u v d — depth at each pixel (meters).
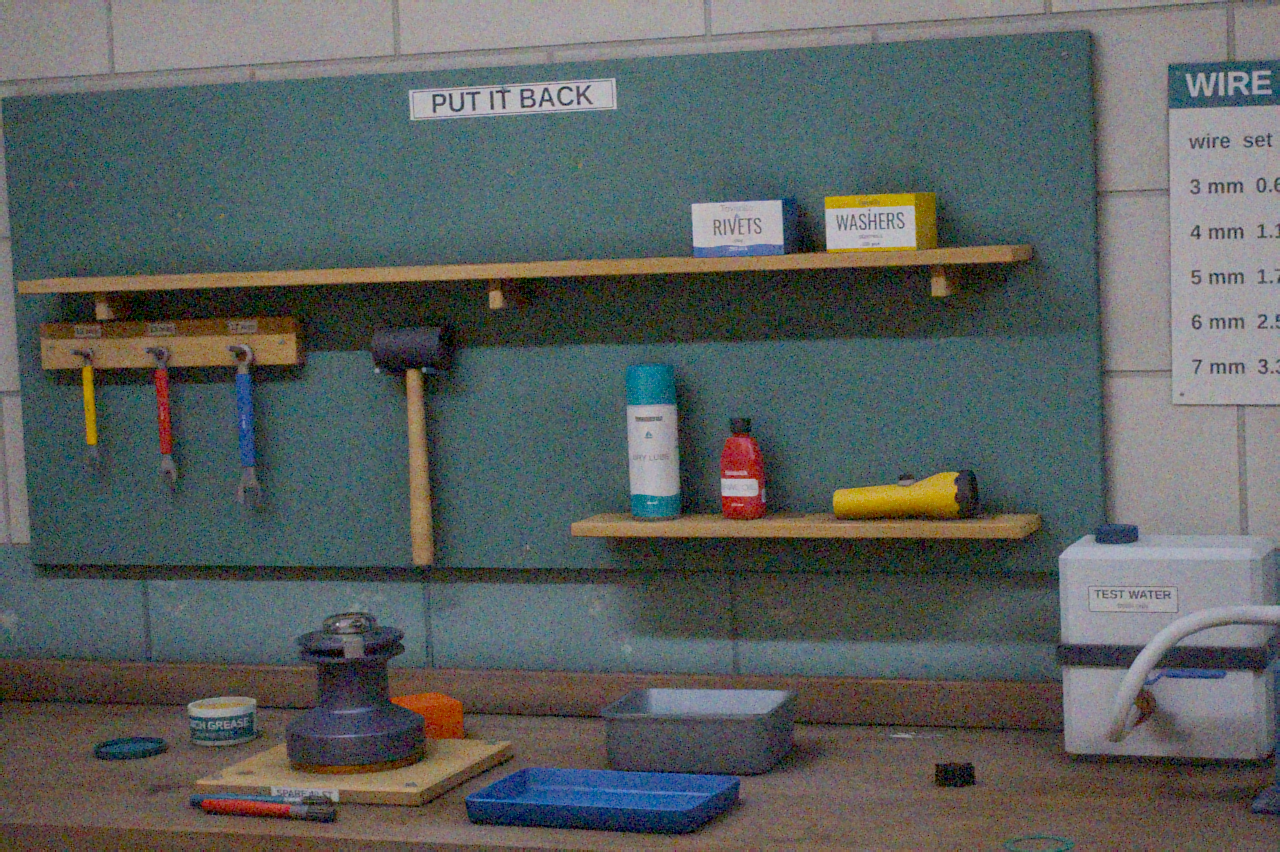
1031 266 3.481
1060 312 3.474
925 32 3.521
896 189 3.533
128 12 3.925
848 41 3.558
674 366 3.663
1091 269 3.455
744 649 3.692
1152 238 3.446
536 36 3.709
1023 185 3.474
